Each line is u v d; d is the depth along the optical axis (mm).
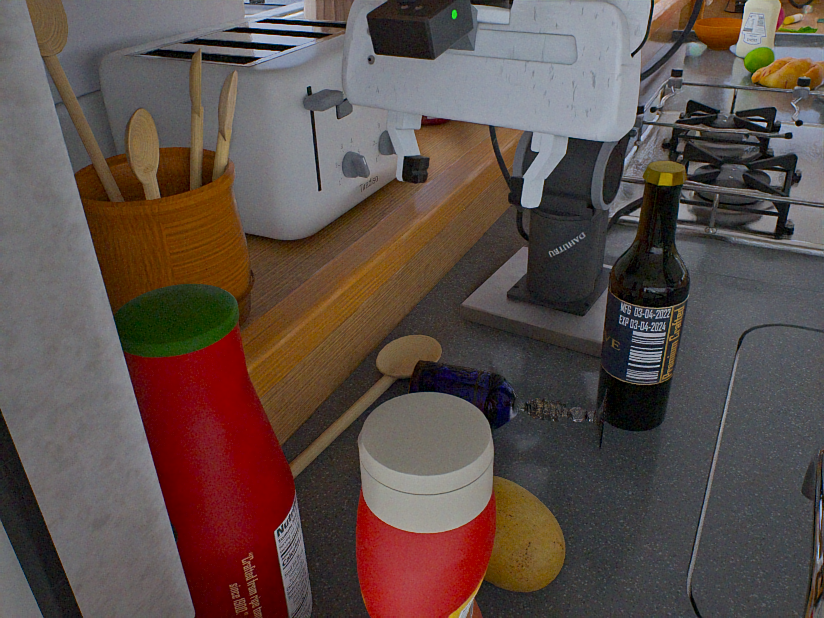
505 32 440
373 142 809
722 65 1549
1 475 169
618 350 533
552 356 653
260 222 737
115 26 838
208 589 360
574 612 429
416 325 704
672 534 476
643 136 1139
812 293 732
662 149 1090
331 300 572
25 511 177
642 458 538
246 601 371
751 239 825
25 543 182
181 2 919
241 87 671
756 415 577
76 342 236
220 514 344
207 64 695
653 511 494
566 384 617
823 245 803
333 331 584
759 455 538
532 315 680
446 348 669
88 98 815
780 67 1376
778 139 1112
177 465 332
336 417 589
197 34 829
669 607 430
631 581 446
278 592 383
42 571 186
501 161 720
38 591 193
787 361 637
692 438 555
